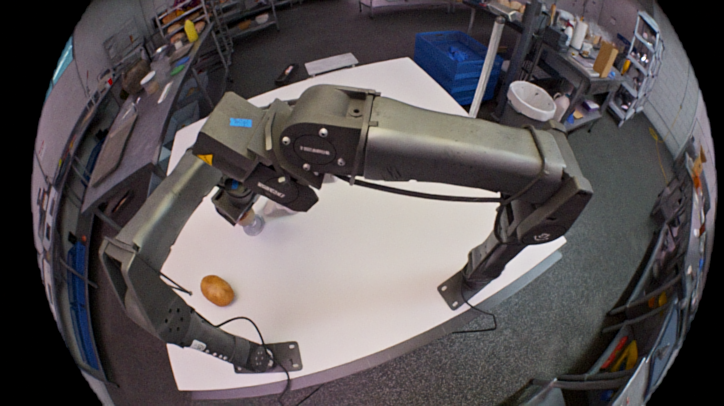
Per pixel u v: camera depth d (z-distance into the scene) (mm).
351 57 1795
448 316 520
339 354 479
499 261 358
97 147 1806
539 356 1034
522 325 1159
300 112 169
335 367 464
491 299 536
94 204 652
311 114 165
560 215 189
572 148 1919
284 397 983
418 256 604
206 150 184
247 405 924
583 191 154
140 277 148
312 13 4077
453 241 622
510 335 1137
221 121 179
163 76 1233
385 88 992
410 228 647
